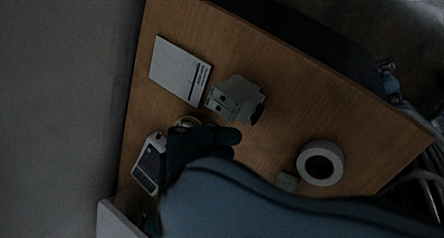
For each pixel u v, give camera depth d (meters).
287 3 1.061
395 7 0.862
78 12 0.343
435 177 0.487
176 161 0.087
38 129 0.401
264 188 0.067
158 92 0.483
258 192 0.066
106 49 0.437
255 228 0.060
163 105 0.491
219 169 0.072
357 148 0.334
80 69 0.411
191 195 0.070
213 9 0.357
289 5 1.061
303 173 0.363
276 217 0.059
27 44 0.302
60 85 0.393
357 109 0.314
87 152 0.566
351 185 0.361
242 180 0.069
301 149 0.373
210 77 0.408
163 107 0.494
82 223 0.741
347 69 0.469
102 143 0.599
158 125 0.524
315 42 0.566
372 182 0.342
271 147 0.405
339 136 0.341
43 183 0.485
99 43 0.415
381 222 0.050
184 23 0.391
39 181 0.471
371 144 0.322
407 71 0.930
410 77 0.933
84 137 0.526
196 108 0.451
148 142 0.512
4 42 0.271
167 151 0.101
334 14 0.986
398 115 0.291
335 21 0.996
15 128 0.356
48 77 0.363
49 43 0.331
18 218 0.465
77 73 0.410
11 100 0.325
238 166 0.075
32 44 0.309
